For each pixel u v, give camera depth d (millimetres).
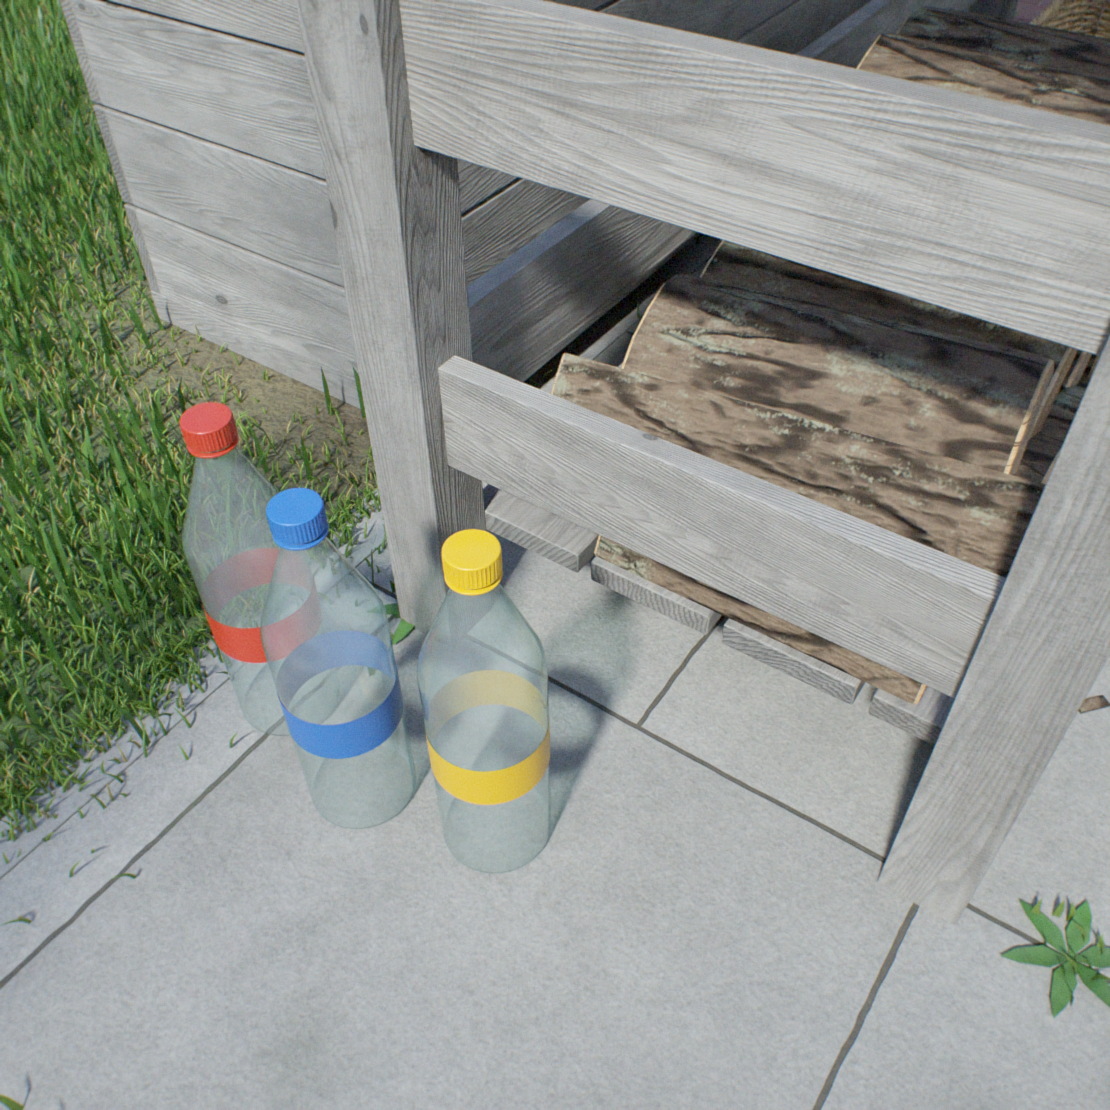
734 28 1231
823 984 720
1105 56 938
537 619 960
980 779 644
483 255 994
